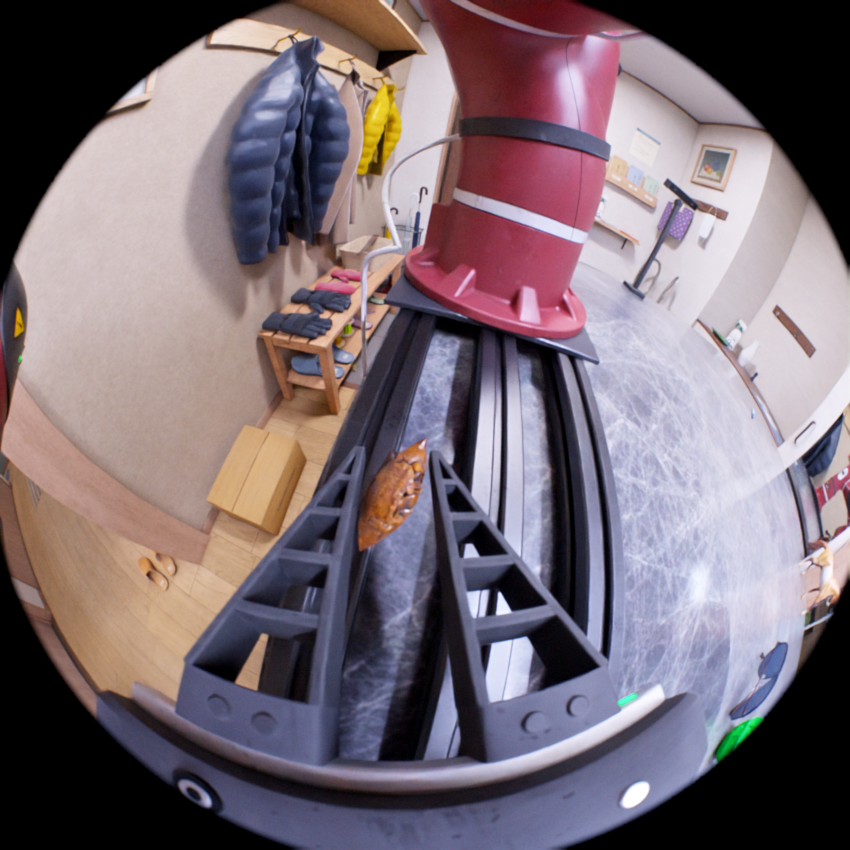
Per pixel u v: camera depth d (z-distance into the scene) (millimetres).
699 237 779
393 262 1356
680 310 1068
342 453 126
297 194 582
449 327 254
